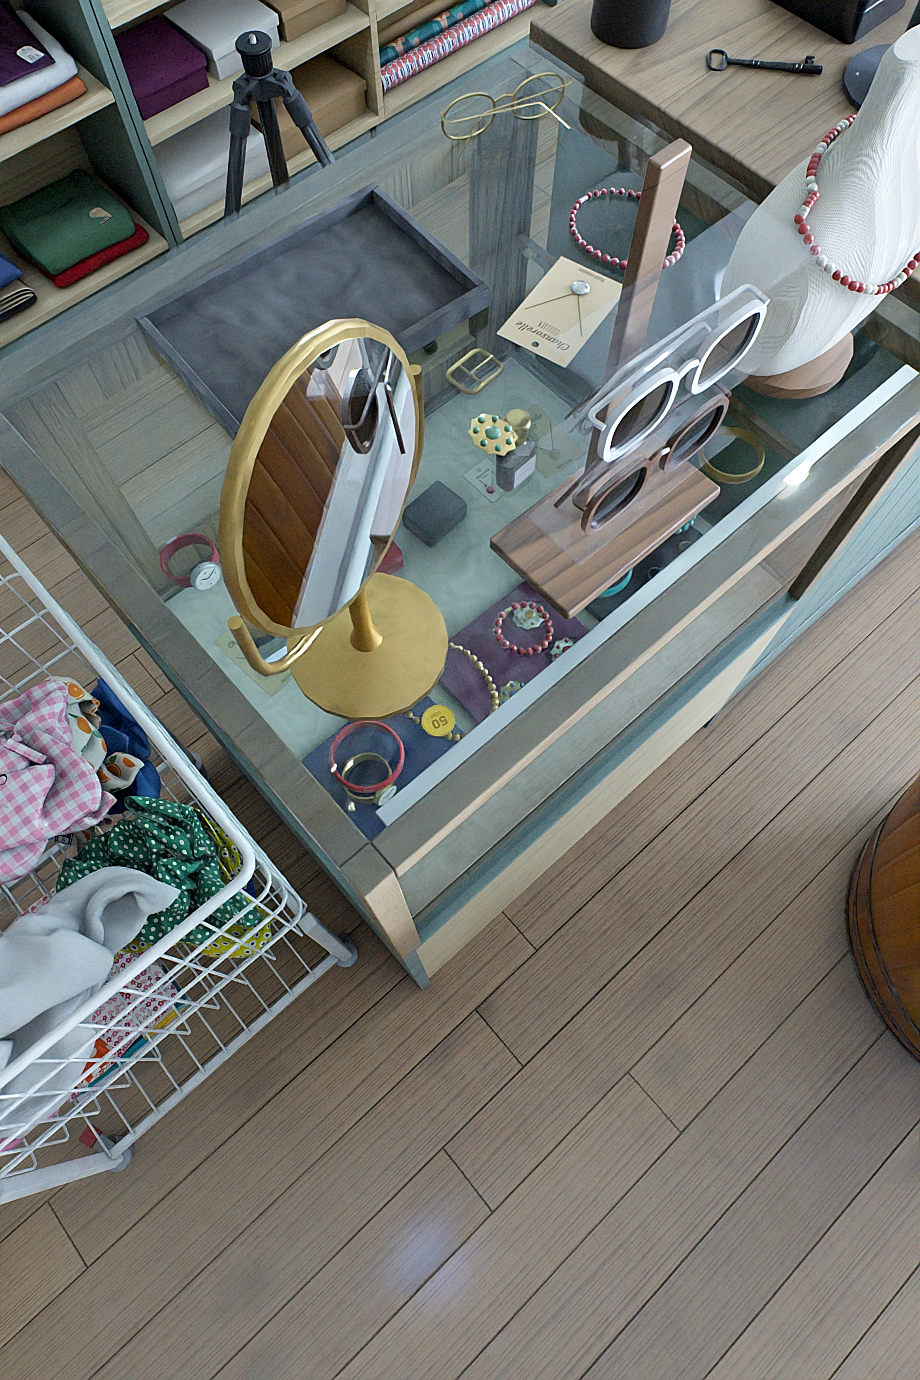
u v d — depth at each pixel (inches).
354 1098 53.98
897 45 20.89
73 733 39.21
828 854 59.43
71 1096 47.41
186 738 63.29
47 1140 53.33
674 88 35.32
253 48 56.09
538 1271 50.37
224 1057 50.38
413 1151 52.82
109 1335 49.49
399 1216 51.52
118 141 70.49
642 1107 53.57
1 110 61.55
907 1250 50.56
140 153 69.67
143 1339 49.41
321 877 59.27
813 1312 49.47
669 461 23.74
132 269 76.41
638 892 58.62
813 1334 49.08
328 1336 49.32
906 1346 48.81
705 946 57.20
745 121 34.50
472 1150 52.81
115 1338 49.43
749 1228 51.06
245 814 61.04
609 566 26.25
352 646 25.15
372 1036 55.34
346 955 52.82
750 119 34.54
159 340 29.42
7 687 65.06
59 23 64.52
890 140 22.34
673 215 18.11
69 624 32.28
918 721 63.05
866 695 63.89
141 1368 48.89
